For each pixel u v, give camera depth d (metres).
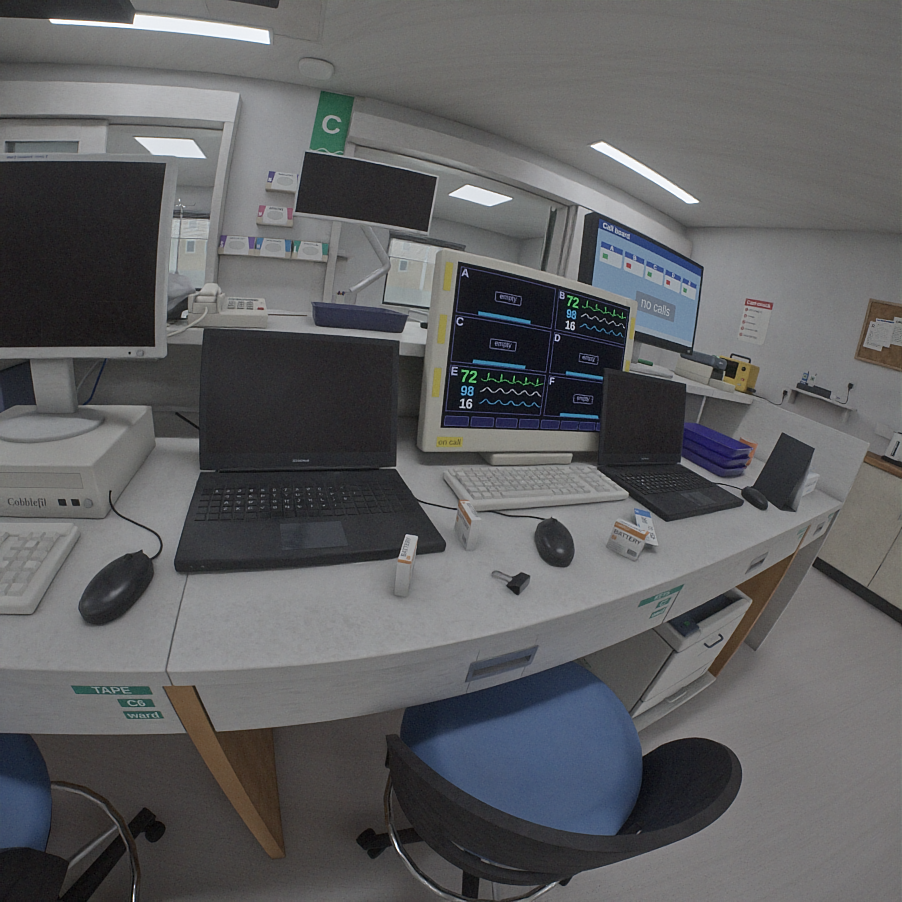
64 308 0.414
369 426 0.732
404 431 1.027
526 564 0.564
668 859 0.618
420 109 2.220
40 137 1.283
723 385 1.387
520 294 0.820
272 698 0.352
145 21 1.048
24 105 1.133
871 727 0.906
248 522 0.499
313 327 0.856
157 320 0.491
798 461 0.903
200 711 0.319
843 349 2.239
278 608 0.394
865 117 0.989
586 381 0.952
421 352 0.835
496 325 0.815
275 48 1.457
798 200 2.004
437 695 0.457
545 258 3.393
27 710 0.233
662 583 0.556
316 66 1.631
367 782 0.785
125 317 0.465
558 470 0.876
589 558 0.600
